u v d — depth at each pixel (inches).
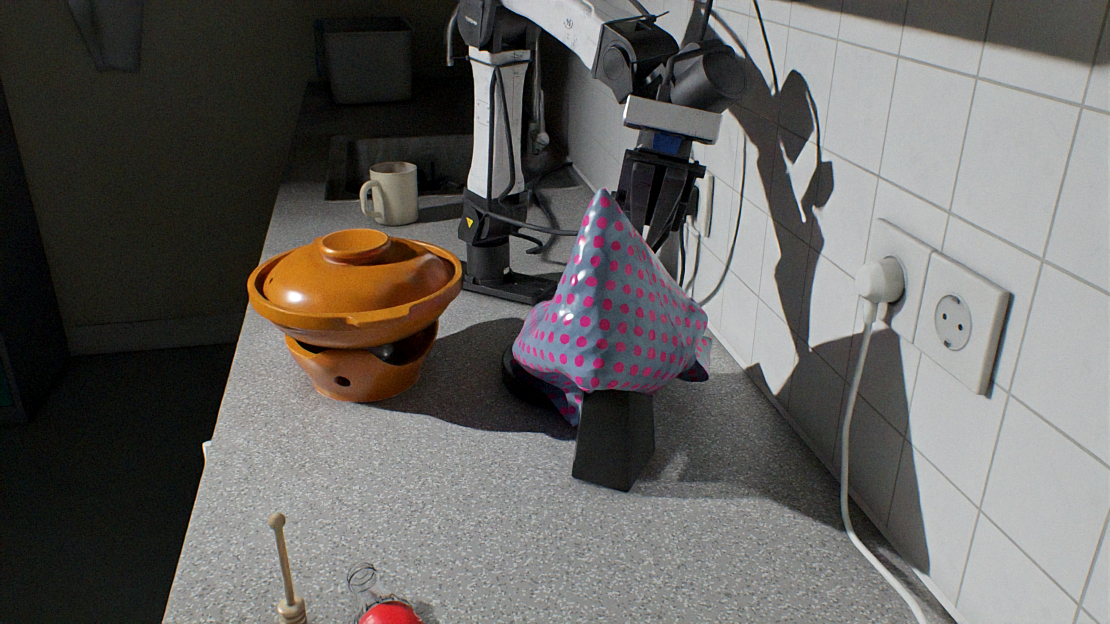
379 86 97.78
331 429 37.02
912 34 27.19
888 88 28.66
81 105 107.68
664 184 32.94
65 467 96.01
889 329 29.70
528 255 55.64
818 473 34.24
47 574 80.68
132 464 96.53
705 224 44.82
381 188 59.48
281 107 112.37
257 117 112.29
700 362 37.71
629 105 32.07
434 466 34.59
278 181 116.09
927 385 27.85
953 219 25.94
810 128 33.94
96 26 101.42
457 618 27.20
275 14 107.81
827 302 33.71
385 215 60.27
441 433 36.76
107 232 114.42
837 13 31.37
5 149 103.77
